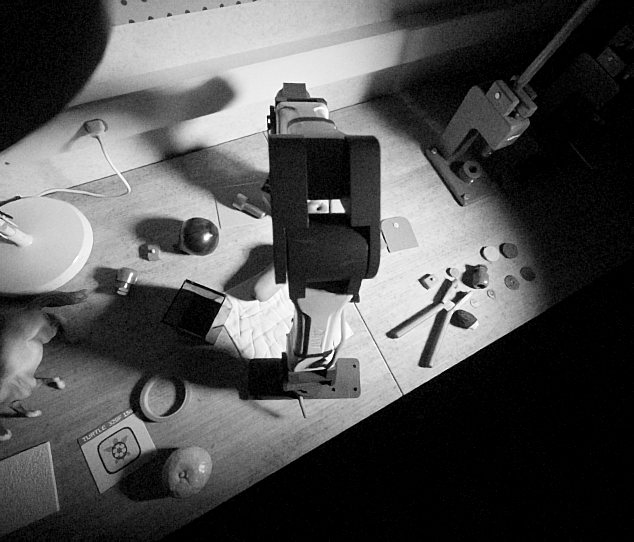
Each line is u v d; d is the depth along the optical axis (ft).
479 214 2.615
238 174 2.452
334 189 1.019
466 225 2.562
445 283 2.362
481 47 2.996
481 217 2.607
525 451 4.737
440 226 2.527
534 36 3.225
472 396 4.911
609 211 2.805
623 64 2.295
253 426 1.884
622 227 2.762
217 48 1.901
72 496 1.667
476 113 2.265
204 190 2.368
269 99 2.396
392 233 2.436
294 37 2.063
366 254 0.927
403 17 2.304
